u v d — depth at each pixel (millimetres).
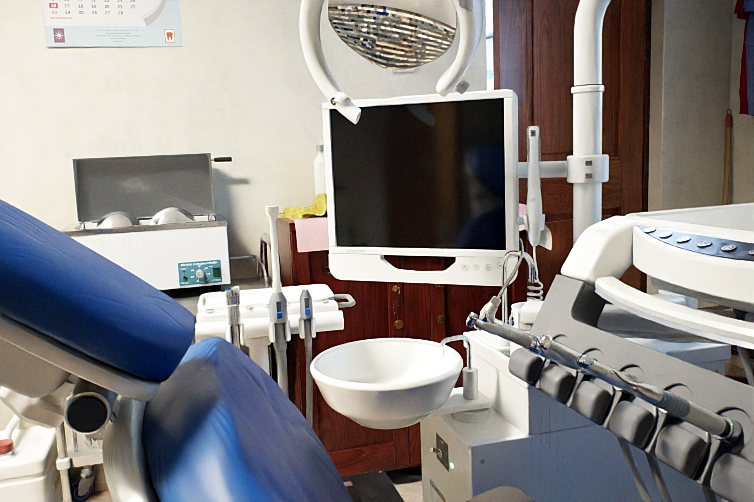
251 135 2392
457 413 1169
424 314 2269
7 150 2190
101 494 2377
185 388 563
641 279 3131
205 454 439
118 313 472
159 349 485
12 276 437
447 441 1175
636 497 1176
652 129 3021
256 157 2406
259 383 742
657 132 2991
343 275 1352
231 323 1141
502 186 1210
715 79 3002
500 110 1191
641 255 859
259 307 1209
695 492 1210
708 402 648
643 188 3071
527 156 2730
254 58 2362
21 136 2196
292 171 2447
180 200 2305
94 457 1993
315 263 2153
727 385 639
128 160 2258
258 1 2341
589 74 1175
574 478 1136
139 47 2257
